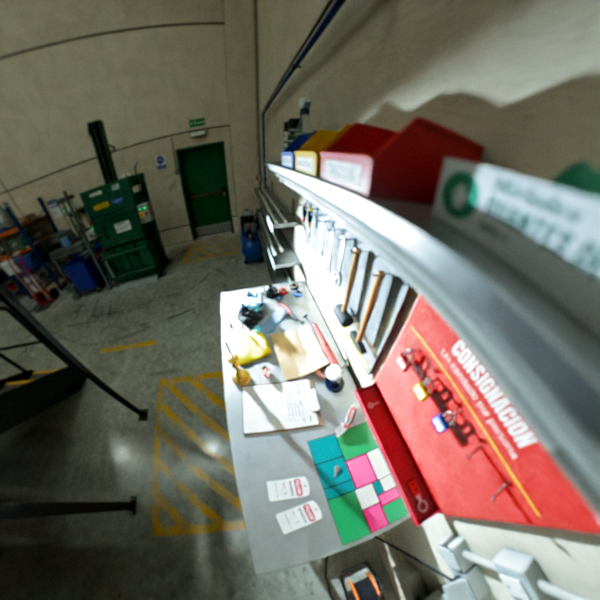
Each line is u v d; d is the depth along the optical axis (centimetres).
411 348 47.0
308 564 69.3
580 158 9.1
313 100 68.8
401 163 18.6
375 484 53.4
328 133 39.5
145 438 123.7
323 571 65.8
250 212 308.3
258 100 216.2
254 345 101.6
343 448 65.1
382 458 60.8
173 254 374.7
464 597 16.0
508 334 7.9
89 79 142.4
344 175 24.0
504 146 16.4
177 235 401.8
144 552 60.8
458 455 30.3
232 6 127.9
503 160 17.4
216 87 231.2
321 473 57.9
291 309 123.7
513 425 19.6
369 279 62.1
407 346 48.5
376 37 26.0
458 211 14.7
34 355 157.6
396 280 49.3
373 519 43.6
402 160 18.4
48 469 77.5
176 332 219.6
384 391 61.8
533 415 9.1
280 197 183.9
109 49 128.1
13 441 80.6
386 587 55.5
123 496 83.7
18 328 189.1
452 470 31.2
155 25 130.3
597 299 5.2
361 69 35.6
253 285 291.5
